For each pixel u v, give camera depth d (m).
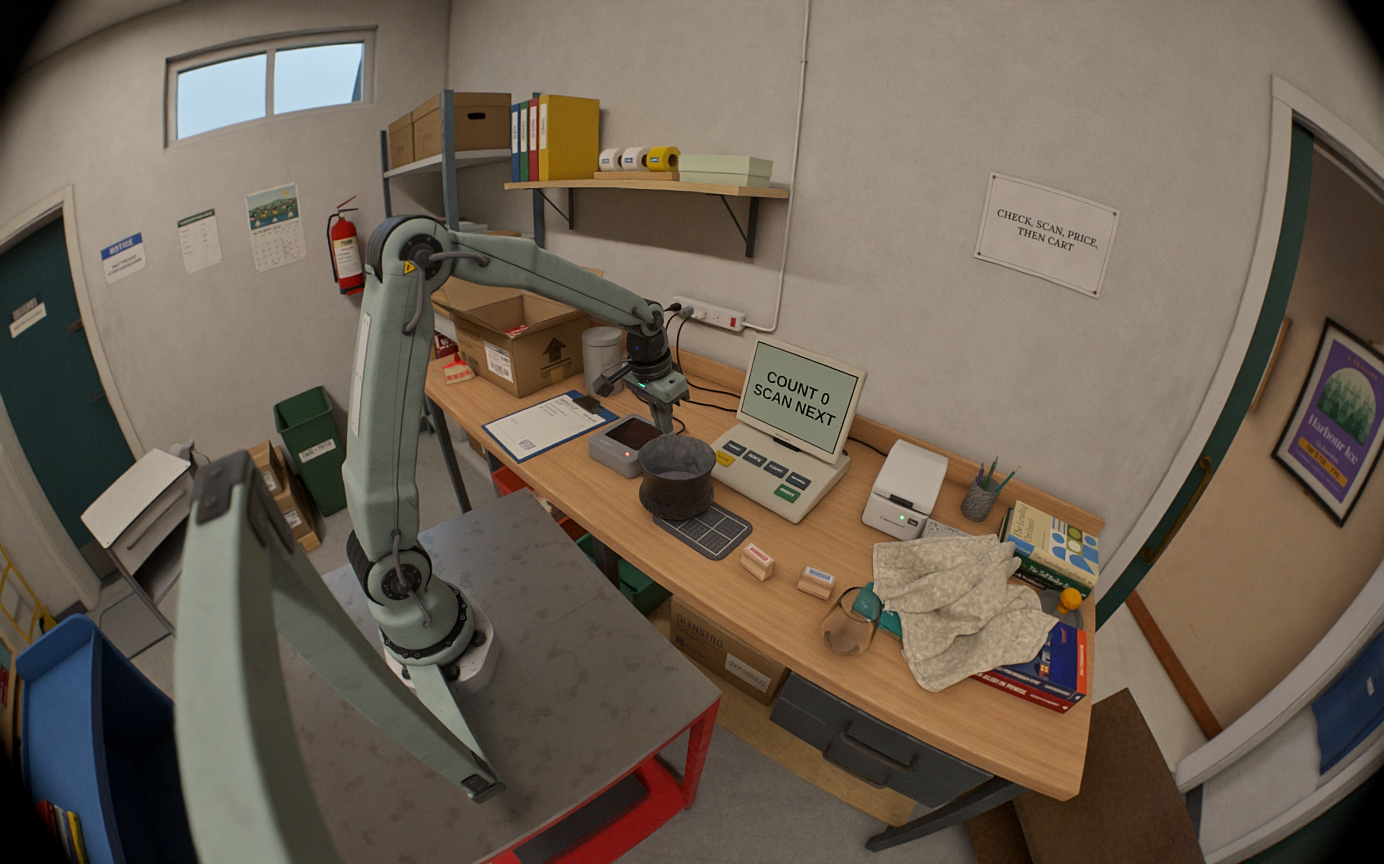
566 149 1.239
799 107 0.919
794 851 0.890
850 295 1.066
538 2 1.232
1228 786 0.434
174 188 0.891
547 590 0.665
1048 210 0.686
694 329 1.436
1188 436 0.608
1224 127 0.330
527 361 1.240
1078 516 0.831
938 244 0.877
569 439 1.095
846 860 0.849
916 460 0.869
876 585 0.721
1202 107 0.349
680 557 0.795
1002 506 0.948
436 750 0.255
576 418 1.182
